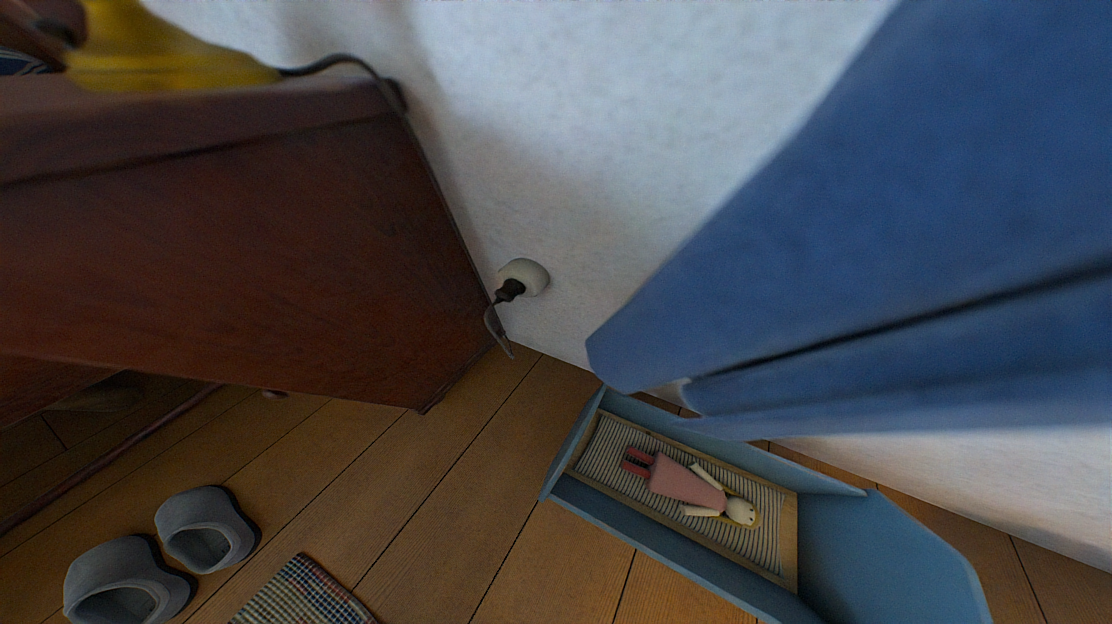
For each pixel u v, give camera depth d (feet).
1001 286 0.171
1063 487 1.027
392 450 2.031
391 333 1.250
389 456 2.001
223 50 0.551
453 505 1.786
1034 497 1.176
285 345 0.863
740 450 1.504
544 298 1.516
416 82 0.687
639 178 0.660
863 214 0.200
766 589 1.238
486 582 1.531
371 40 0.640
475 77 0.614
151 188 0.498
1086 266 0.208
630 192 0.704
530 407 2.263
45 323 0.480
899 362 0.269
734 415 0.494
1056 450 0.871
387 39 0.622
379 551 1.627
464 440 2.078
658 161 0.606
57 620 1.438
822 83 0.406
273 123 0.546
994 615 1.433
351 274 0.924
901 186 0.178
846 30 0.358
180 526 1.544
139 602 1.455
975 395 0.203
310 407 2.273
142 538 1.645
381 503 1.797
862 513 1.274
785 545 1.448
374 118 0.698
